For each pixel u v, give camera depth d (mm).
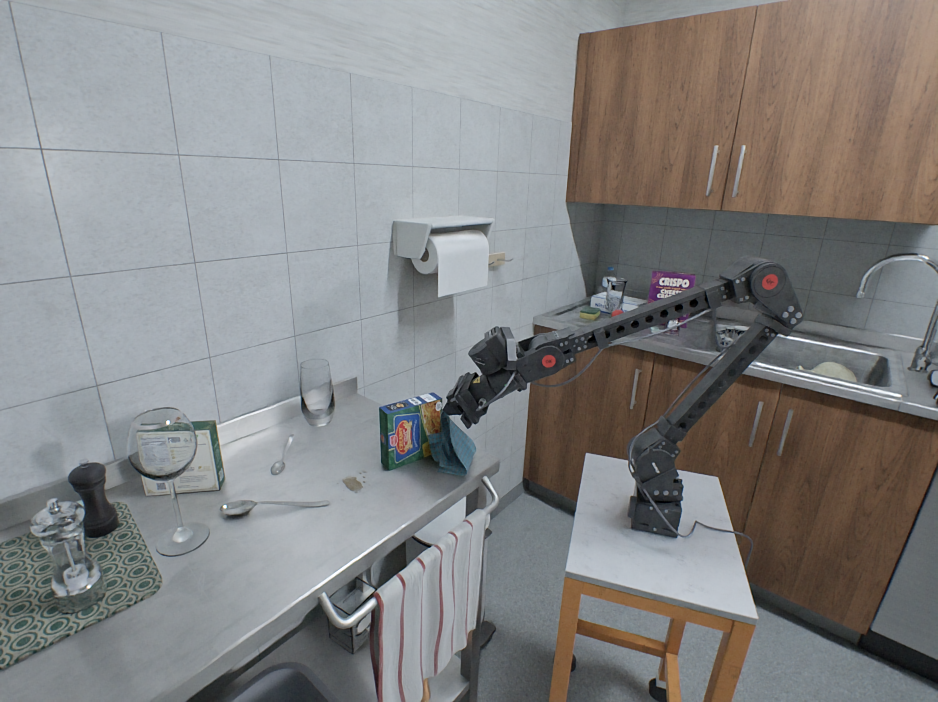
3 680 535
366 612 705
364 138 1155
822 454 1439
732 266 841
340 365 1256
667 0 1915
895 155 1306
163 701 532
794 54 1394
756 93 1477
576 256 2173
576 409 1971
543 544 1976
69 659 563
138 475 910
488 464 994
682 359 1648
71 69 715
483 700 1367
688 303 835
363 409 1213
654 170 1725
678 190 1689
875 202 1357
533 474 2203
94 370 829
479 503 1027
